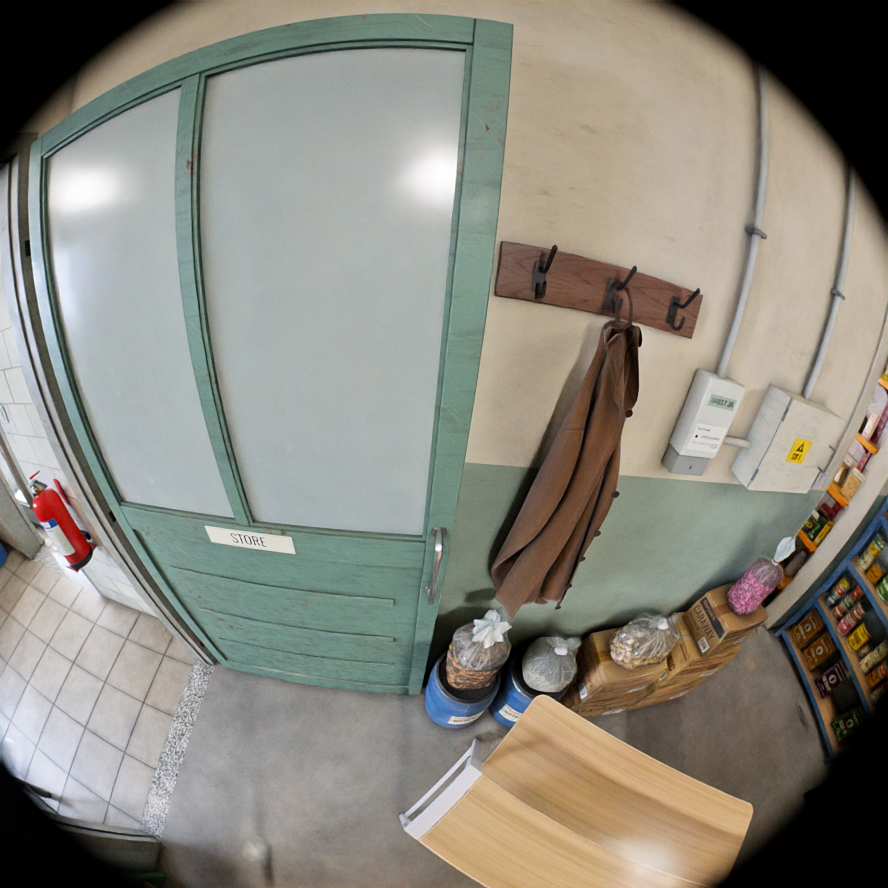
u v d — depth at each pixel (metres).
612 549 0.945
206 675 1.297
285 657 1.205
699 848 0.287
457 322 0.496
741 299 0.491
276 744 1.100
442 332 0.512
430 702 1.193
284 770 1.006
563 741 0.638
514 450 0.765
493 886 0.282
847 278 0.382
